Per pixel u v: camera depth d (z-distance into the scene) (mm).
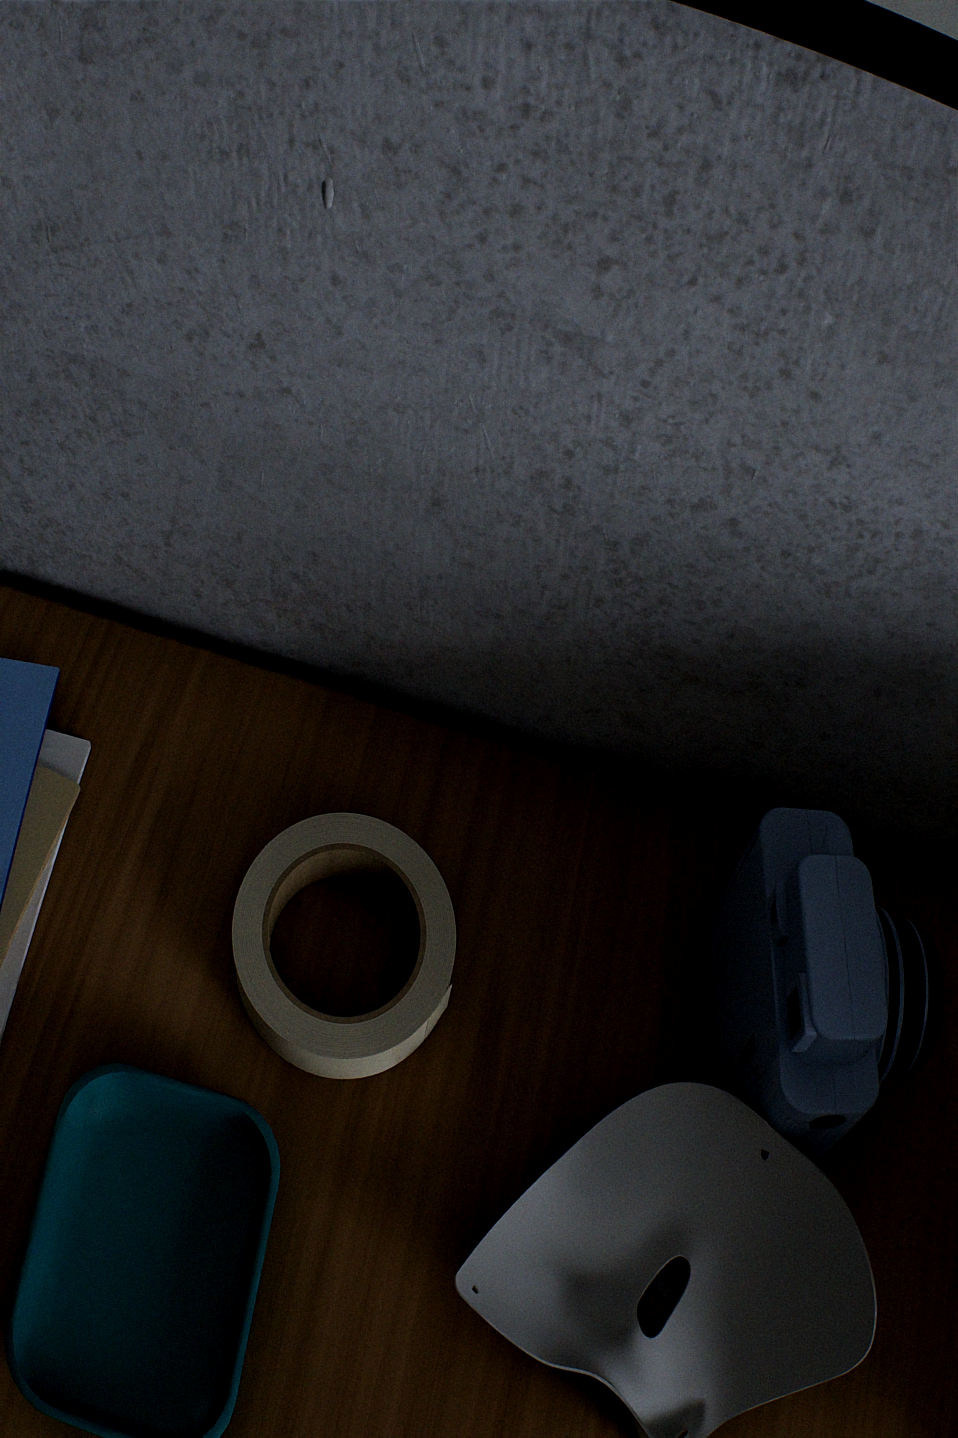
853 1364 509
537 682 683
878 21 357
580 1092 611
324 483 610
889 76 369
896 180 419
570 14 406
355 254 506
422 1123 594
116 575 705
